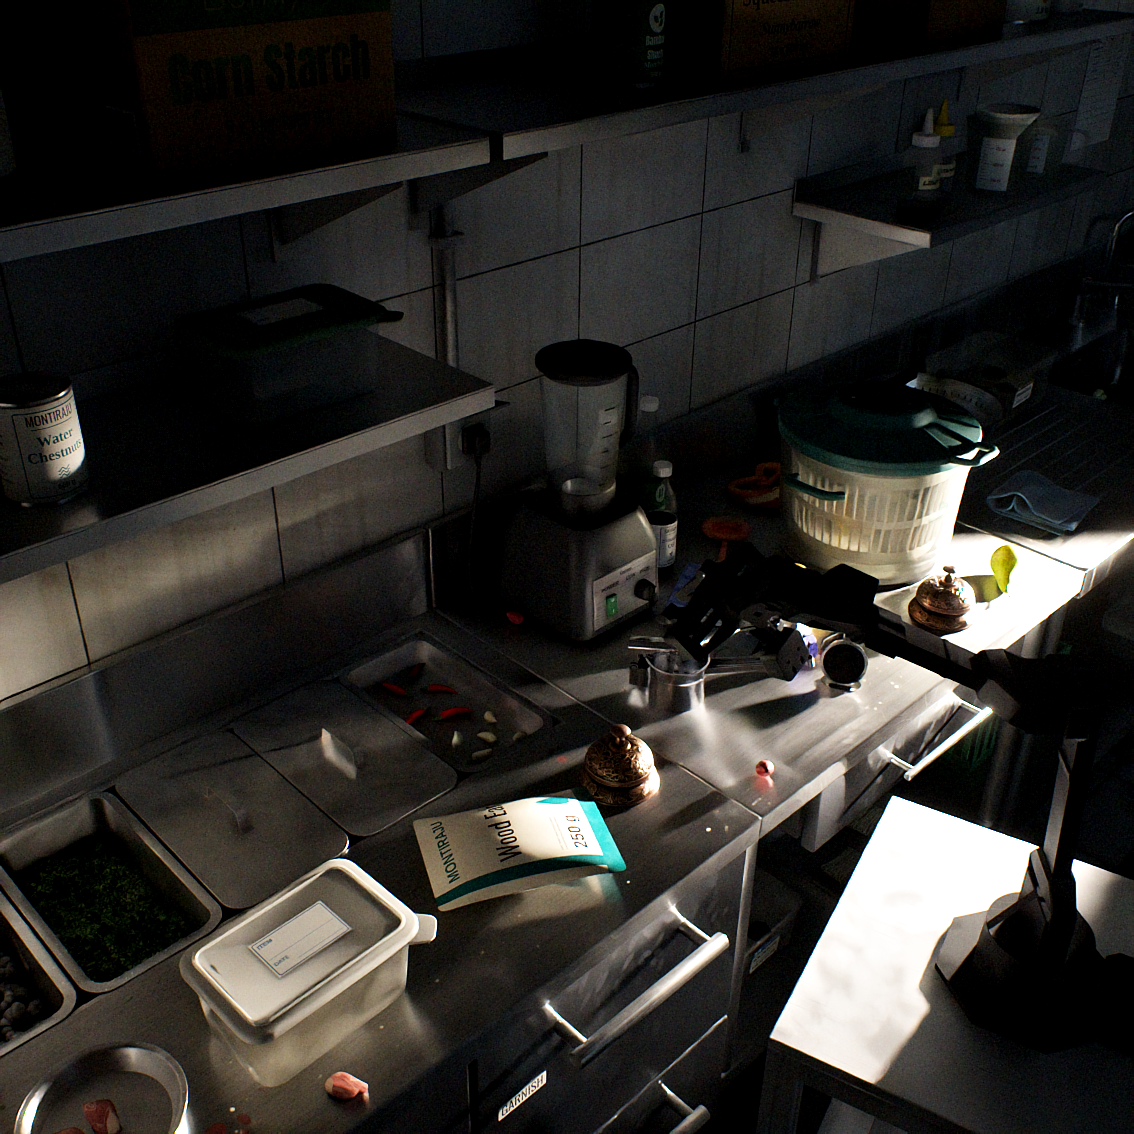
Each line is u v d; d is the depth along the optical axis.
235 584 1.749
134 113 1.148
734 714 1.786
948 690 1.894
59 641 1.586
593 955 1.422
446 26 1.650
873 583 1.260
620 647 1.930
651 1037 1.640
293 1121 1.217
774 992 2.057
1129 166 3.334
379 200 1.679
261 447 1.372
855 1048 1.412
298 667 1.860
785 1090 1.449
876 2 2.027
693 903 1.580
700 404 2.368
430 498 1.956
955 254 2.846
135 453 1.356
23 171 1.224
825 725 1.766
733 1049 1.911
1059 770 1.360
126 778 1.655
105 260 1.442
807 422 2.034
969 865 1.664
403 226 1.723
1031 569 2.146
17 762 1.581
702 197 2.147
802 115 2.061
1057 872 1.388
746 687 1.843
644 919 1.476
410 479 1.911
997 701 1.257
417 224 1.730
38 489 1.234
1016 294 3.089
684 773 1.673
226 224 1.533
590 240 1.992
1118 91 3.116
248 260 1.573
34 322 1.410
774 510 2.325
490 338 1.918
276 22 1.197
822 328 2.569
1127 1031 1.411
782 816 1.642
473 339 1.894
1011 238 3.010
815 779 1.672
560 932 1.429
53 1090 1.228
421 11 1.615
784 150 2.258
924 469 1.935
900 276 2.711
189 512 1.292
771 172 2.256
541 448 2.096
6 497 1.256
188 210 1.166
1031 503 2.301
